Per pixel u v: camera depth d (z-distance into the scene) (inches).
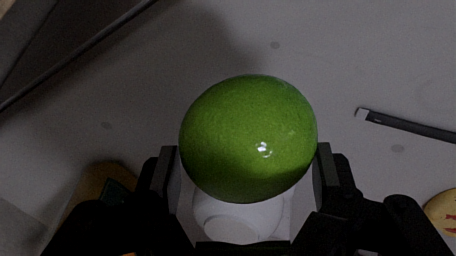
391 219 7.50
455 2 14.46
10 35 36.33
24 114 22.38
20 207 28.26
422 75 16.52
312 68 17.21
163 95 19.55
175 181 9.29
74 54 22.68
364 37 15.92
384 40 15.85
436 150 18.84
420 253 6.83
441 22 15.01
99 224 7.69
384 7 15.03
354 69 16.89
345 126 18.86
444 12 14.76
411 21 15.19
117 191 22.40
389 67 16.55
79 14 26.64
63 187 25.82
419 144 18.79
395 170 20.06
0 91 28.64
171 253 6.70
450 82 16.50
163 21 17.20
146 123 20.94
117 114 20.88
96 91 20.13
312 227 7.05
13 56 35.99
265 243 7.23
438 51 15.75
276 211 19.03
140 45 18.03
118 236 7.99
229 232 19.13
